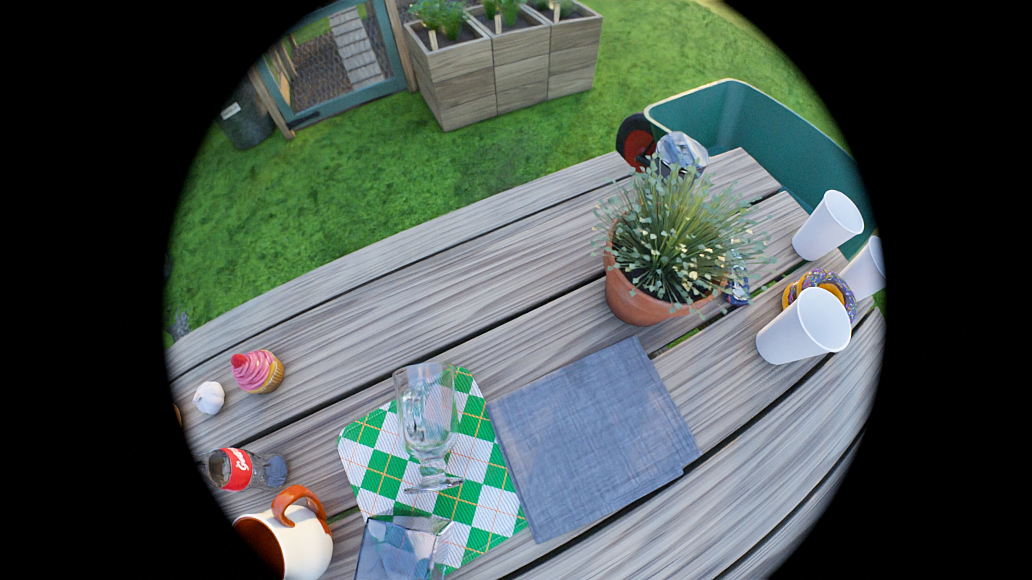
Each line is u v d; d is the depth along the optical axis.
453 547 0.354
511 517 0.368
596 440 0.403
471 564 0.348
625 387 0.431
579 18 1.545
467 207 0.959
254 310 0.820
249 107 1.621
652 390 0.431
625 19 2.486
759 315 0.479
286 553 0.251
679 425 0.411
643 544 0.354
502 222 0.934
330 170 1.678
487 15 1.613
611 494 0.376
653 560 0.346
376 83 1.827
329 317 0.482
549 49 1.627
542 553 0.353
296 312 0.817
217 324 0.802
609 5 2.636
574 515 0.367
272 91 1.529
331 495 0.377
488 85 1.654
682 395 0.430
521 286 0.503
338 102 1.794
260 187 1.647
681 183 0.374
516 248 0.533
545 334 0.469
